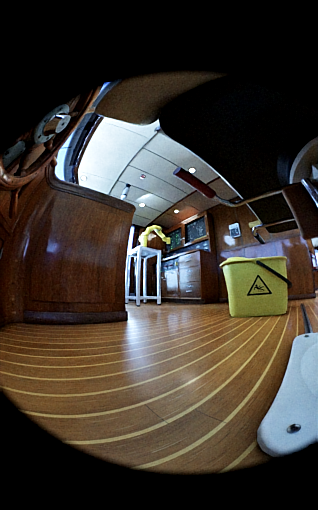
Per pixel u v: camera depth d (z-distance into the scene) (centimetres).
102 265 66.9
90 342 32.1
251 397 11.2
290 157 10.6
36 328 26.5
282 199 26.1
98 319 59.1
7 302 18.0
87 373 15.3
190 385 17.0
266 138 9.3
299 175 12.6
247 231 187.7
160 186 163.8
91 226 61.9
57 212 43.6
